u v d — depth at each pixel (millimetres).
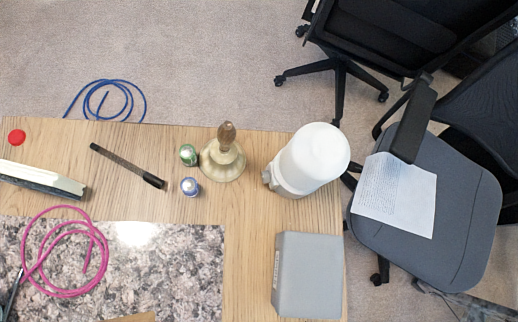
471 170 884
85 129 460
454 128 915
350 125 1407
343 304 441
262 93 1384
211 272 424
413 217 805
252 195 471
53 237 402
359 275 1196
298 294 371
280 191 452
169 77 1334
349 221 822
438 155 885
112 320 379
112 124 470
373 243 798
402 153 601
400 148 604
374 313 1157
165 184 454
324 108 1413
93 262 402
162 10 1443
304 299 370
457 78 1628
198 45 1410
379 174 816
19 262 384
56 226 403
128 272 406
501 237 1359
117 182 444
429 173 869
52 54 1278
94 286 390
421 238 794
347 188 1306
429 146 885
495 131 756
